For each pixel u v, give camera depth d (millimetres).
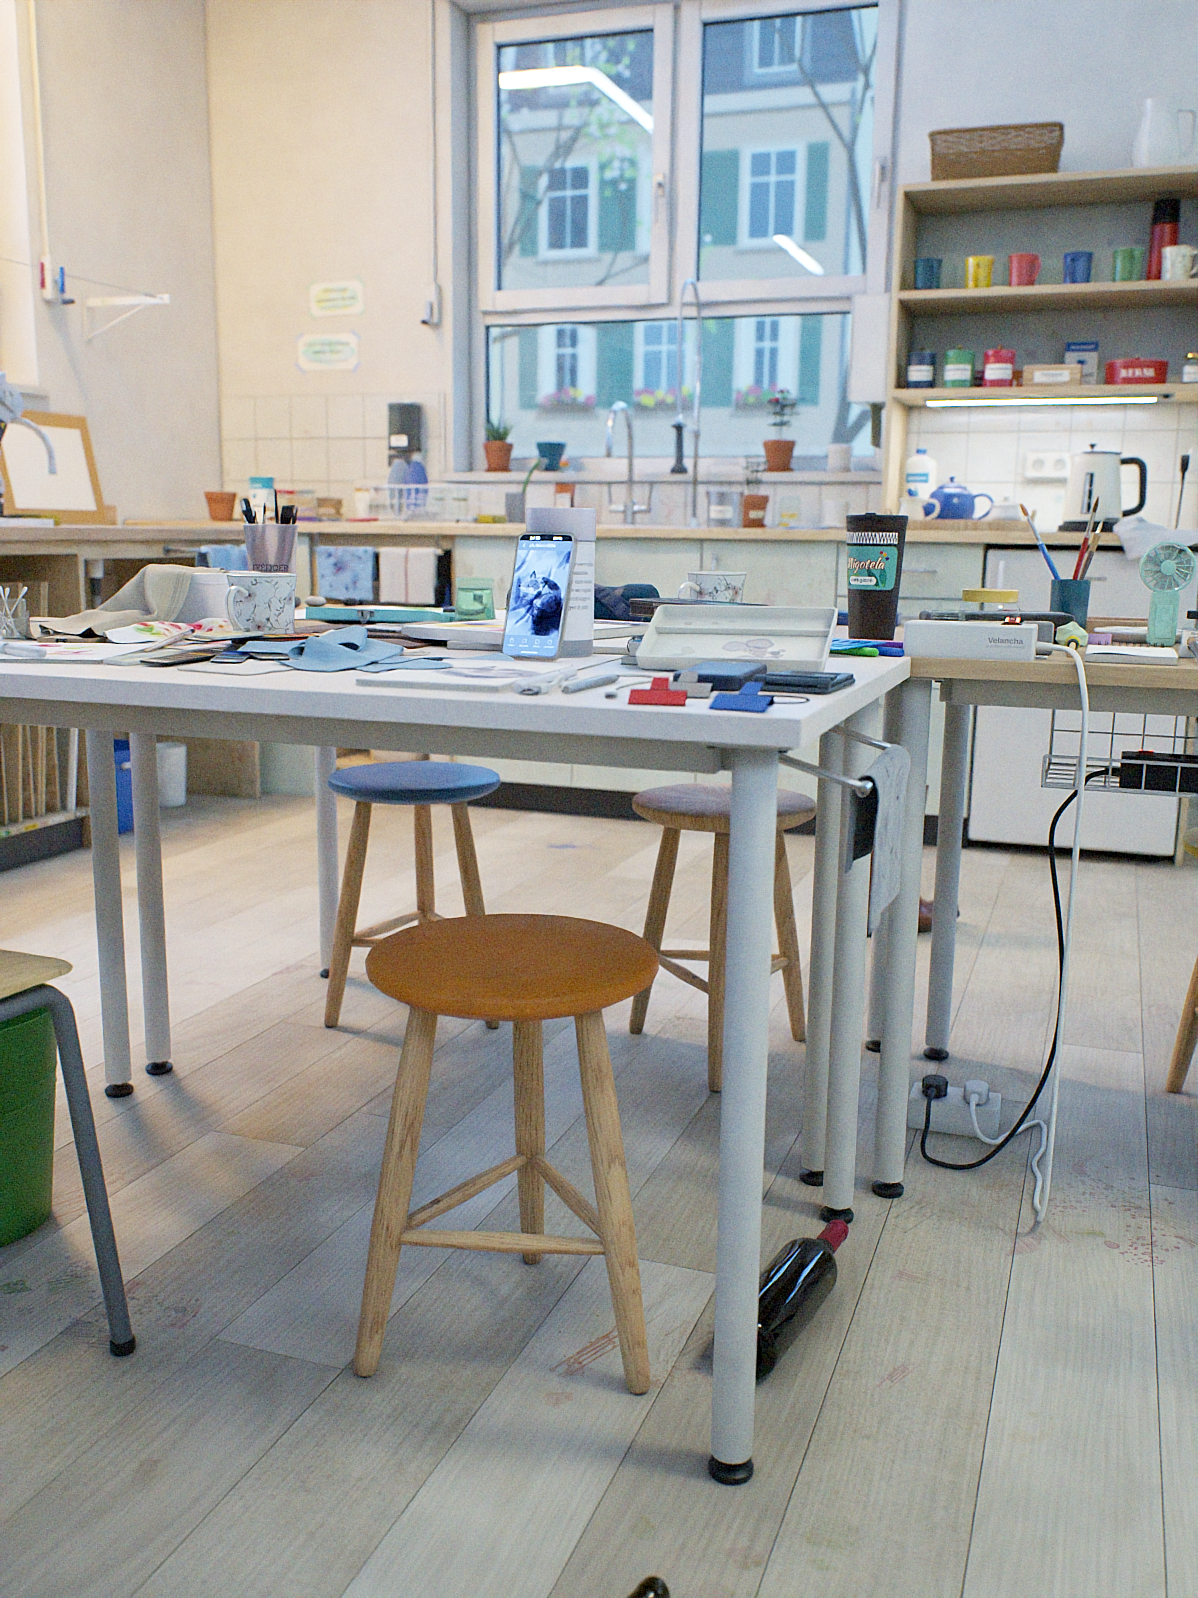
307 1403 1456
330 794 2758
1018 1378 1516
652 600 1723
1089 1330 1610
